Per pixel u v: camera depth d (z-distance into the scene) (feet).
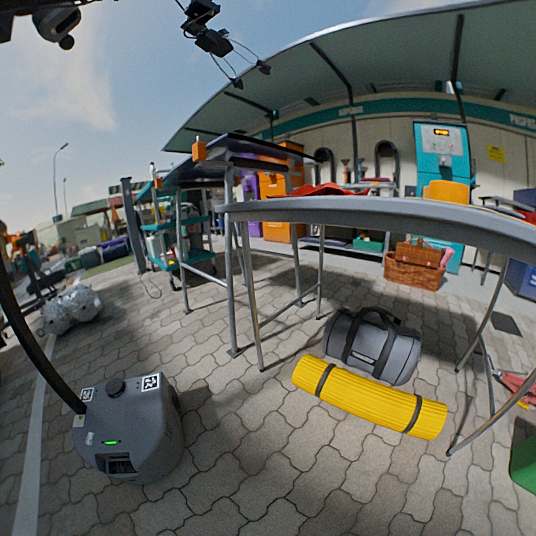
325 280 4.694
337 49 3.015
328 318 3.160
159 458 0.823
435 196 1.030
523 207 1.716
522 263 2.219
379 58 2.902
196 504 0.656
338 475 0.929
